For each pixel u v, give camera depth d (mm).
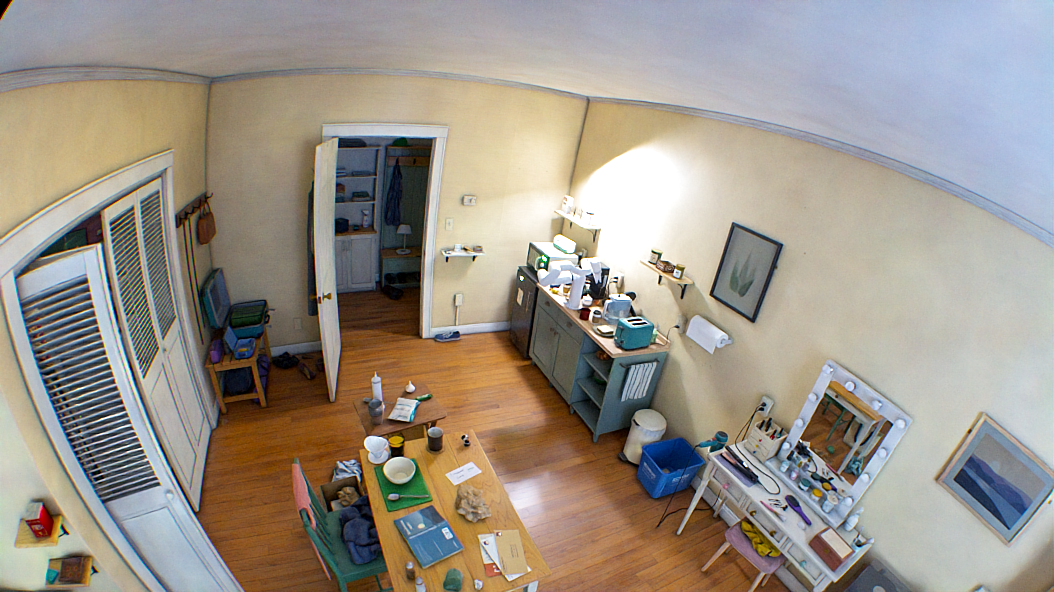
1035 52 252
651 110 3114
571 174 4185
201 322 2387
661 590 2489
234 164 2337
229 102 2016
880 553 2079
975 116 613
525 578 1601
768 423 2551
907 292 1833
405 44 1571
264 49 1243
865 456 2071
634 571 2577
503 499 1921
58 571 492
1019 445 1392
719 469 2489
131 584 865
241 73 1888
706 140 2733
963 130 748
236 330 2657
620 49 1329
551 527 2737
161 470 1033
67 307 602
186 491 1791
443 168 3463
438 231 3788
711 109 2496
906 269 1815
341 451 2778
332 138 2747
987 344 1515
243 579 1722
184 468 1824
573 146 4007
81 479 689
